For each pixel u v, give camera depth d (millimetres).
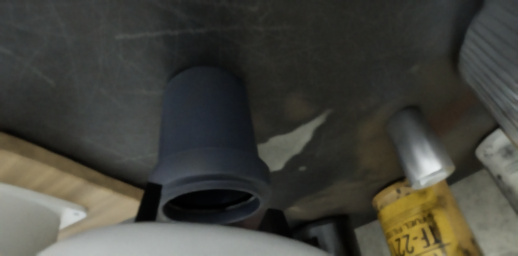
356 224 416
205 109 92
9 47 79
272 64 113
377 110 155
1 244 119
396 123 158
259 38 101
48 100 102
